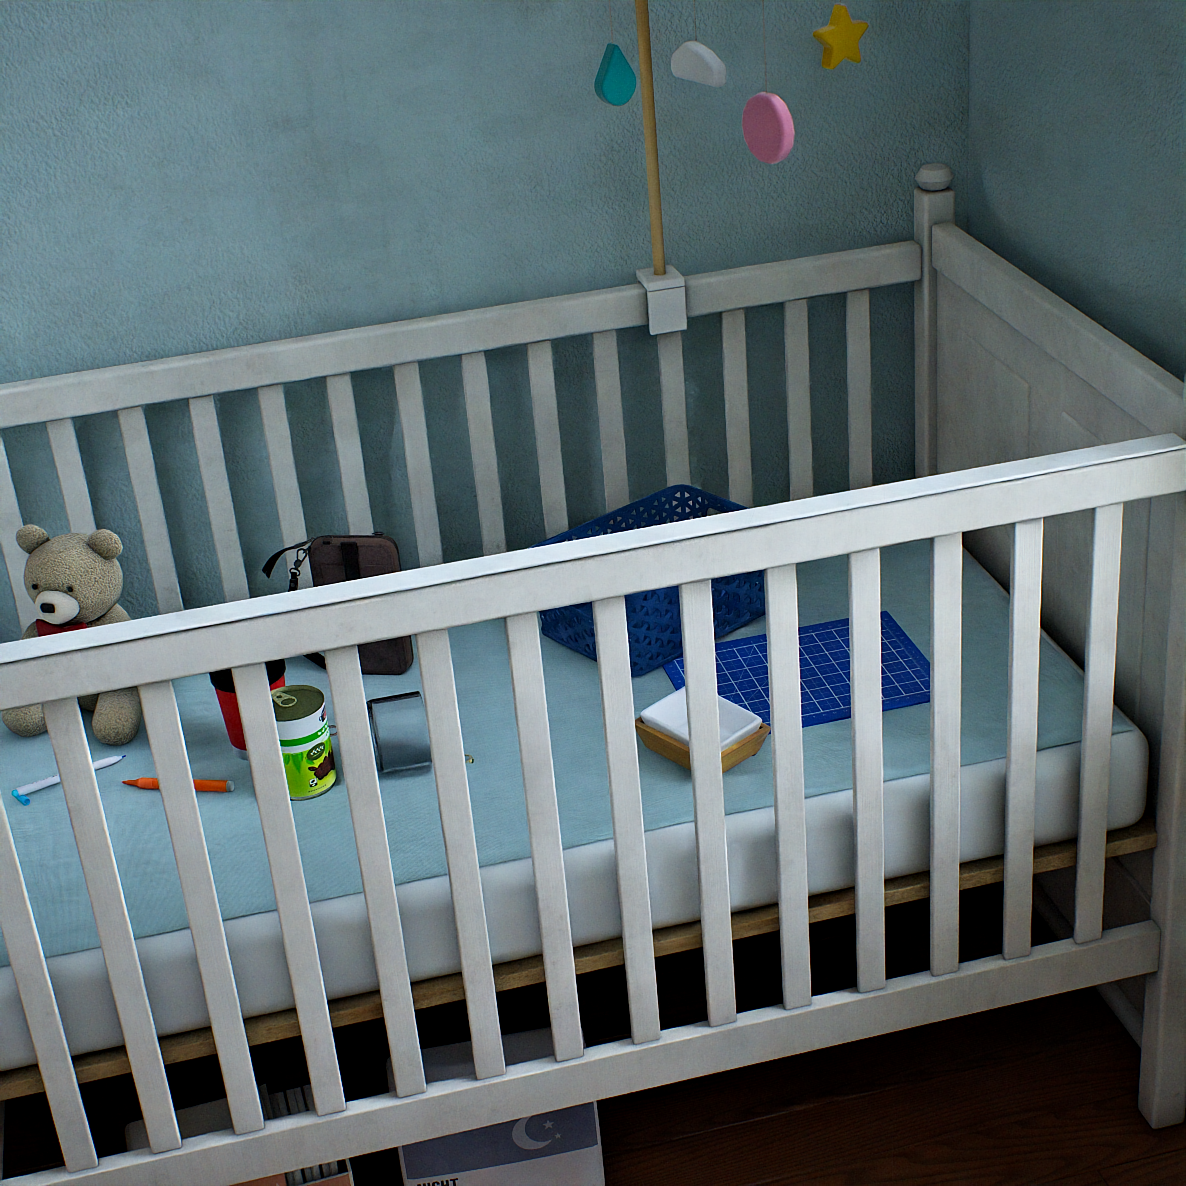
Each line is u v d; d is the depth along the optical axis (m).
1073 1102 2.453
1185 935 2.264
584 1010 2.685
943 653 2.030
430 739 1.931
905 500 1.929
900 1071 2.527
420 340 2.498
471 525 2.716
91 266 2.437
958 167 2.654
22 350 2.462
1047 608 2.462
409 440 2.565
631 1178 2.399
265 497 2.626
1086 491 1.972
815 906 2.162
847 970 2.715
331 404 2.518
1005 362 2.451
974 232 2.677
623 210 2.568
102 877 1.910
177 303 2.482
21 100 2.331
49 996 1.955
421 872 2.055
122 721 2.300
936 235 2.576
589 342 2.639
